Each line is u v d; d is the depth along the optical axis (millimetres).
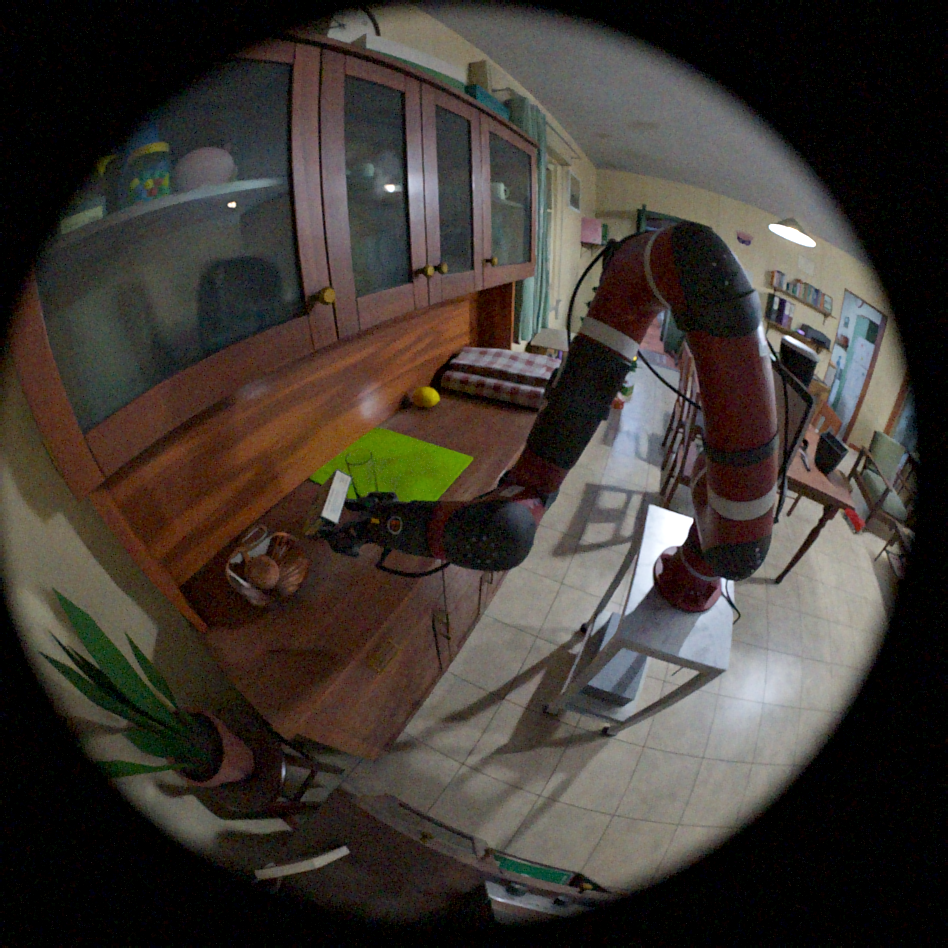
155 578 421
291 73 214
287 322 461
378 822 381
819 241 1598
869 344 1799
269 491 820
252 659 505
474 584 1098
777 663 969
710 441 316
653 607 650
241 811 503
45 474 293
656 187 2651
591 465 2359
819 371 2483
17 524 228
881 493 1217
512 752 978
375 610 613
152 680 382
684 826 514
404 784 876
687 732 883
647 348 4647
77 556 372
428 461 975
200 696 702
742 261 2551
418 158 525
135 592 518
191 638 678
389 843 341
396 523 441
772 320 2517
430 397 1185
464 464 960
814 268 1864
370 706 695
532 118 946
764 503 292
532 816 739
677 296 257
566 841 619
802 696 744
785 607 1209
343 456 1006
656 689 1093
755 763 606
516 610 1513
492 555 403
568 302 3050
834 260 1566
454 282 812
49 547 304
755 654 1065
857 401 2214
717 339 243
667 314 4669
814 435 1307
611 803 720
